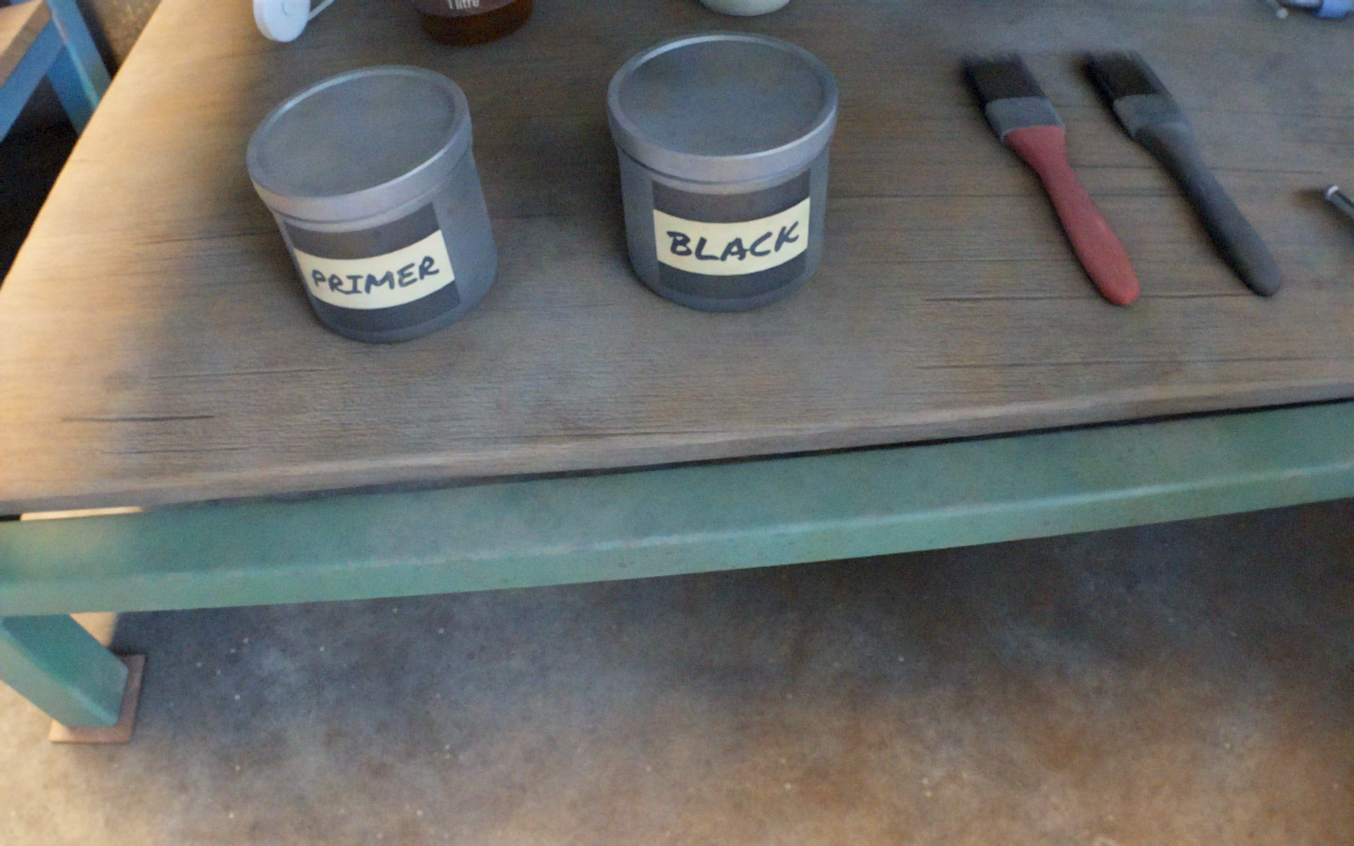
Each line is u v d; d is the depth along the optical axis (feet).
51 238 1.723
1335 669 1.690
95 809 1.622
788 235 1.419
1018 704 1.702
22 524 1.391
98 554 1.354
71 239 1.716
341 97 1.421
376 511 1.386
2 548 1.364
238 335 1.528
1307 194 1.650
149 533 1.375
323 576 1.348
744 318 1.499
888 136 1.771
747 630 1.822
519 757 1.684
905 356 1.439
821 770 1.649
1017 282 1.526
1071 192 1.601
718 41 1.460
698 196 1.336
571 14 2.096
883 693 1.731
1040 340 1.449
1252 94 1.850
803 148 1.300
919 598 1.845
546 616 1.856
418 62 2.007
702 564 1.395
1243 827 1.526
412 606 1.878
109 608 1.387
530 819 1.615
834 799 1.616
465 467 1.379
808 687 1.746
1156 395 1.382
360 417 1.411
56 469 1.374
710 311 1.508
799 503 1.367
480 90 1.923
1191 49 1.956
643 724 1.716
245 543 1.359
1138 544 1.890
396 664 1.802
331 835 1.600
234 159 1.832
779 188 1.342
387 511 1.386
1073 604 1.818
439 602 1.882
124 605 1.382
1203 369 1.402
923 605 1.836
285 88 1.982
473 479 2.060
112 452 1.390
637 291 1.545
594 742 1.698
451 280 1.460
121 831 1.597
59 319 1.579
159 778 1.662
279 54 2.075
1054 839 1.547
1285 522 1.899
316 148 1.342
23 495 1.354
